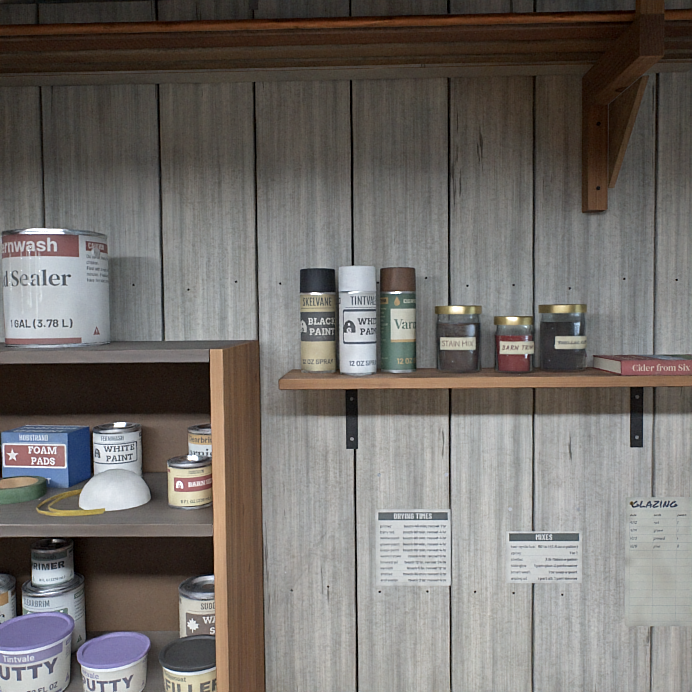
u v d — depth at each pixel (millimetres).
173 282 1365
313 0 1333
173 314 1368
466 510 1369
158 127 1362
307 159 1347
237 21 1080
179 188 1356
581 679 1378
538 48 1179
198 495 1098
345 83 1338
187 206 1358
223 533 1018
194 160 1353
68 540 1330
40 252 1096
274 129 1346
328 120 1342
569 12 1066
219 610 1024
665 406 1349
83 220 1365
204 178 1354
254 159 1360
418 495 1371
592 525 1364
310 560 1383
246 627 1177
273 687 1397
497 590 1375
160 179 1372
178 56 1197
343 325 1218
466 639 1381
